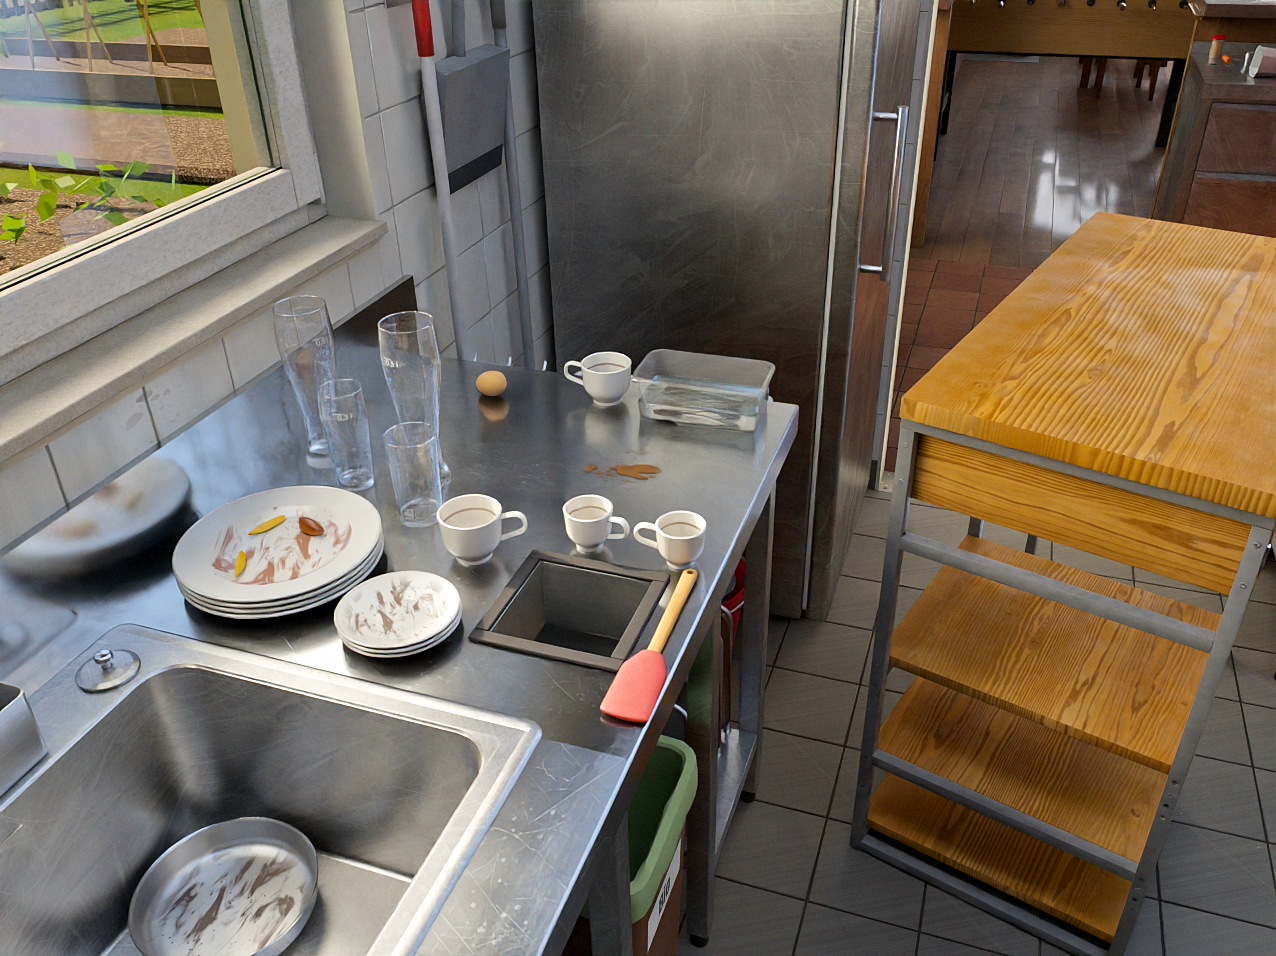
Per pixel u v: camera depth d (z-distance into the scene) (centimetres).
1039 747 193.6
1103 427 145.8
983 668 179.6
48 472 119.1
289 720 119.1
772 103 201.3
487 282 214.9
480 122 192.7
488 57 187.8
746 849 207.0
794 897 197.6
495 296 218.8
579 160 220.0
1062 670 178.8
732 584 238.6
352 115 164.3
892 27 204.9
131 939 118.8
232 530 137.8
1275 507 131.2
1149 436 143.4
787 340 224.7
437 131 177.8
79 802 111.9
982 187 582.0
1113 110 731.0
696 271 223.7
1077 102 754.3
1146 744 164.0
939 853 197.3
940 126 622.4
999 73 847.9
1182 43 557.9
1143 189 572.8
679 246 222.2
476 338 213.7
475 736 109.7
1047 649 183.4
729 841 208.7
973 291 452.2
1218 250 204.5
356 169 168.9
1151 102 749.5
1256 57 385.3
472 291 208.9
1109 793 184.0
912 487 165.1
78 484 123.4
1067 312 180.2
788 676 249.0
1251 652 252.7
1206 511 137.6
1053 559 286.4
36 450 116.7
